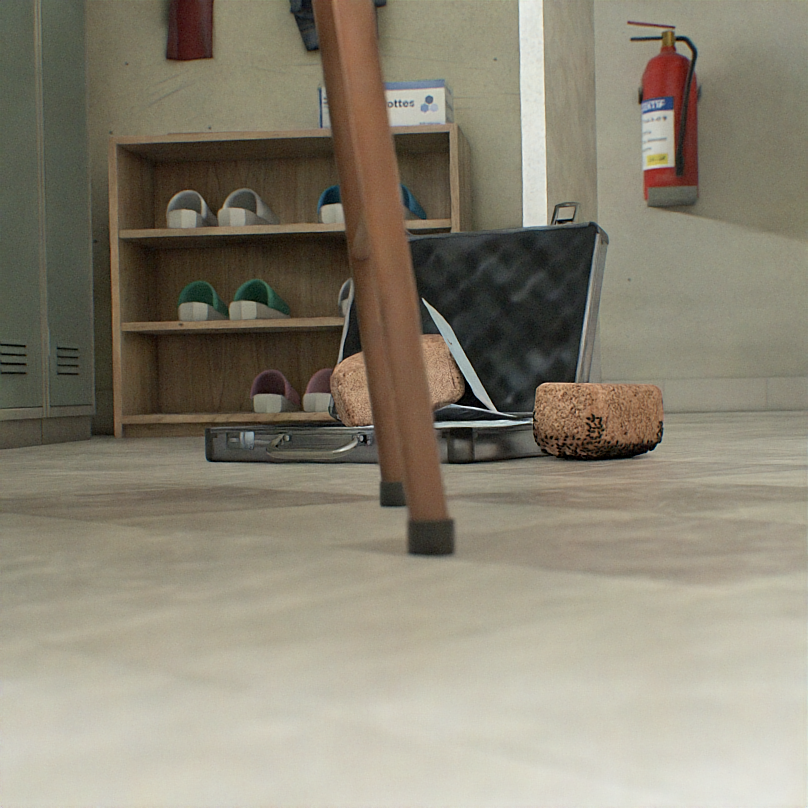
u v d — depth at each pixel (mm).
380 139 945
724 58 5034
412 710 493
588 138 3510
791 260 5016
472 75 3721
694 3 5043
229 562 928
